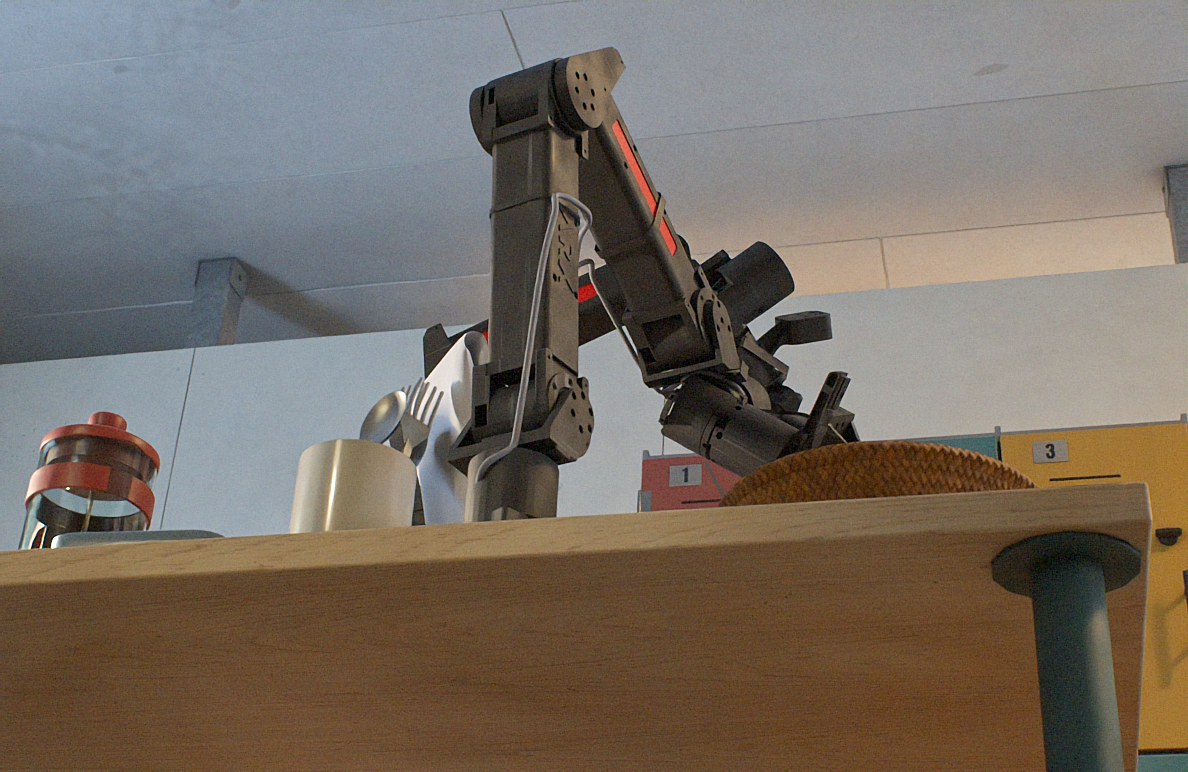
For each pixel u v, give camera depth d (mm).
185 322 4348
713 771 1467
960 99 3519
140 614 1259
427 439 1405
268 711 1405
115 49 3526
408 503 1313
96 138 3765
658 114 3605
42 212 3998
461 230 3973
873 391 3520
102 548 1228
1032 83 3469
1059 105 3520
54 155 3821
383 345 3851
